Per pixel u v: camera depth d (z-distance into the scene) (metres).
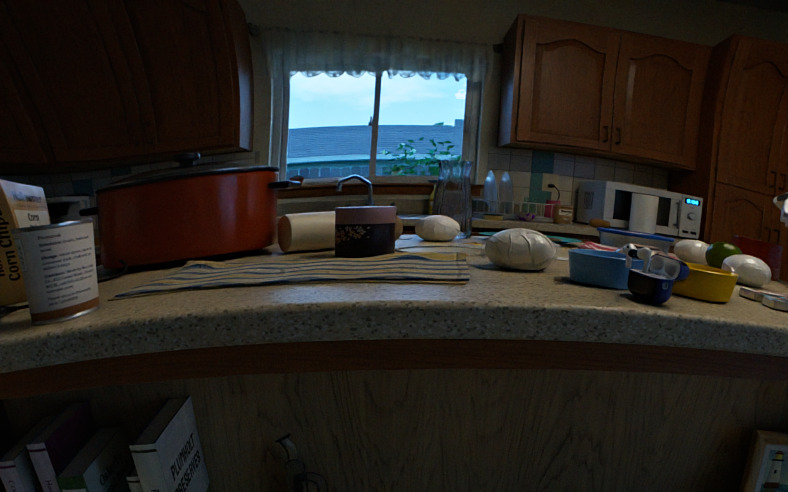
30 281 0.381
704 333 0.473
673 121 1.990
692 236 2.320
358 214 0.653
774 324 0.480
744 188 2.138
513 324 0.449
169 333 0.407
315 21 1.759
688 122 1.992
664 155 2.121
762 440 0.787
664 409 0.780
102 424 0.669
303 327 0.425
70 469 0.563
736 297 0.615
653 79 1.840
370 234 0.674
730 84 1.765
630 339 0.470
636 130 2.025
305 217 0.734
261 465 0.751
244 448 0.730
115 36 1.519
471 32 1.857
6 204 0.486
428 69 1.935
